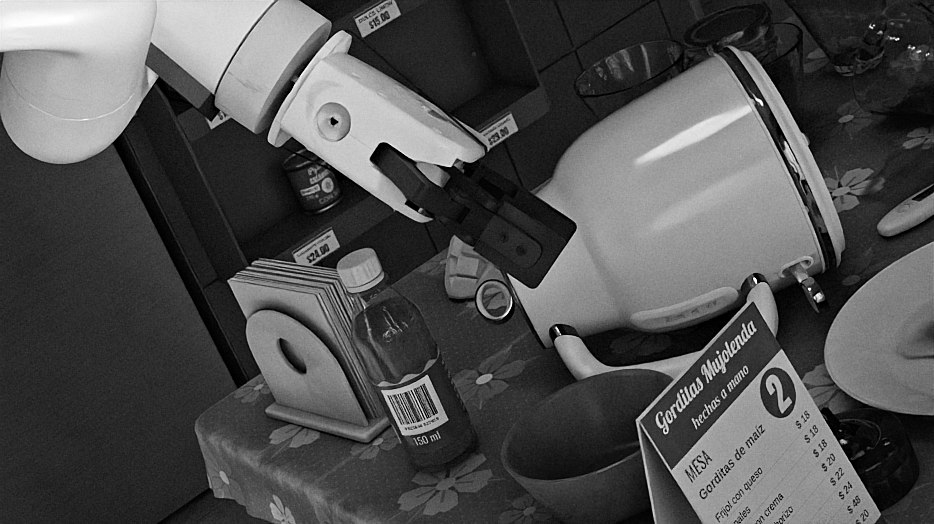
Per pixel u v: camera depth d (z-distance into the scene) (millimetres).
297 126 1020
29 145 1028
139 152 2919
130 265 2938
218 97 1043
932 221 1294
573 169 1244
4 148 2780
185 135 2798
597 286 1236
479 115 3131
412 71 3153
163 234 3023
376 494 1263
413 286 1543
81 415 2929
